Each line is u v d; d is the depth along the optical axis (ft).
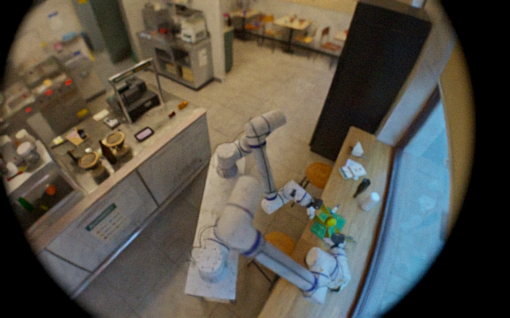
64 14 9.265
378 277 3.585
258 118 4.023
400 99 5.419
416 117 5.335
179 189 7.588
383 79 5.963
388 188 5.123
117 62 16.353
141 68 6.203
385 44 5.395
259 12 17.698
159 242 6.781
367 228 4.497
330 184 5.374
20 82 8.270
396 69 5.577
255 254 2.468
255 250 2.438
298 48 18.001
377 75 6.009
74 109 9.790
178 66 13.009
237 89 13.374
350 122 7.493
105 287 5.639
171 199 7.317
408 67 5.343
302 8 15.880
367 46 5.722
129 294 5.573
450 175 2.433
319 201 4.170
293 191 4.361
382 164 5.798
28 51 8.507
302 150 9.710
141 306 5.359
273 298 3.594
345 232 4.462
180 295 5.655
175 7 12.206
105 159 5.629
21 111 7.666
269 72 14.934
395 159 5.700
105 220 5.387
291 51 17.445
